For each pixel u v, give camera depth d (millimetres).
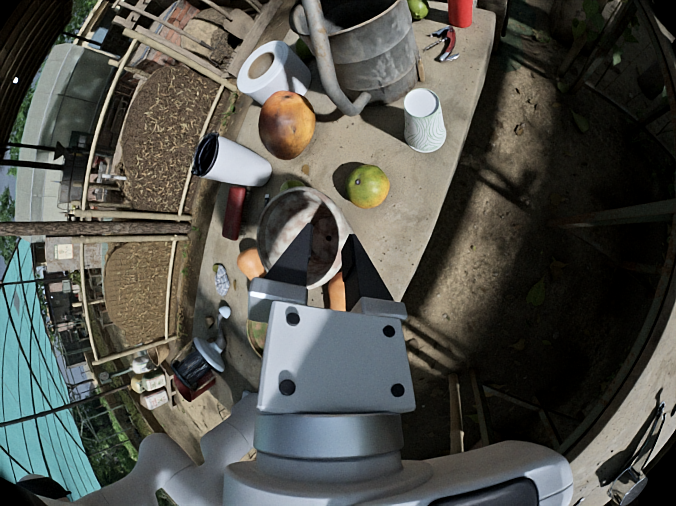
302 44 410
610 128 489
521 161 766
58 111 2152
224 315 568
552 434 447
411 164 388
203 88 1258
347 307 146
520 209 788
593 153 577
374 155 415
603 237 587
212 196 1560
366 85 336
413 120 291
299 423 62
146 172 1207
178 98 1150
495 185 830
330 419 62
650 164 365
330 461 53
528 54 650
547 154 698
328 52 218
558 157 677
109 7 2896
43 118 1846
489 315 857
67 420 2851
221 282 580
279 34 1290
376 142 412
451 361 930
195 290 1702
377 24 204
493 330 847
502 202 823
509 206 810
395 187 402
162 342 1768
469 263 896
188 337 1831
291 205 376
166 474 235
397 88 349
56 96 1906
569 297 680
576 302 661
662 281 115
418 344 998
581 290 650
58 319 7318
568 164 655
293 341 86
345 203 444
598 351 571
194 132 1394
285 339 85
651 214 162
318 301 477
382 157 409
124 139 963
